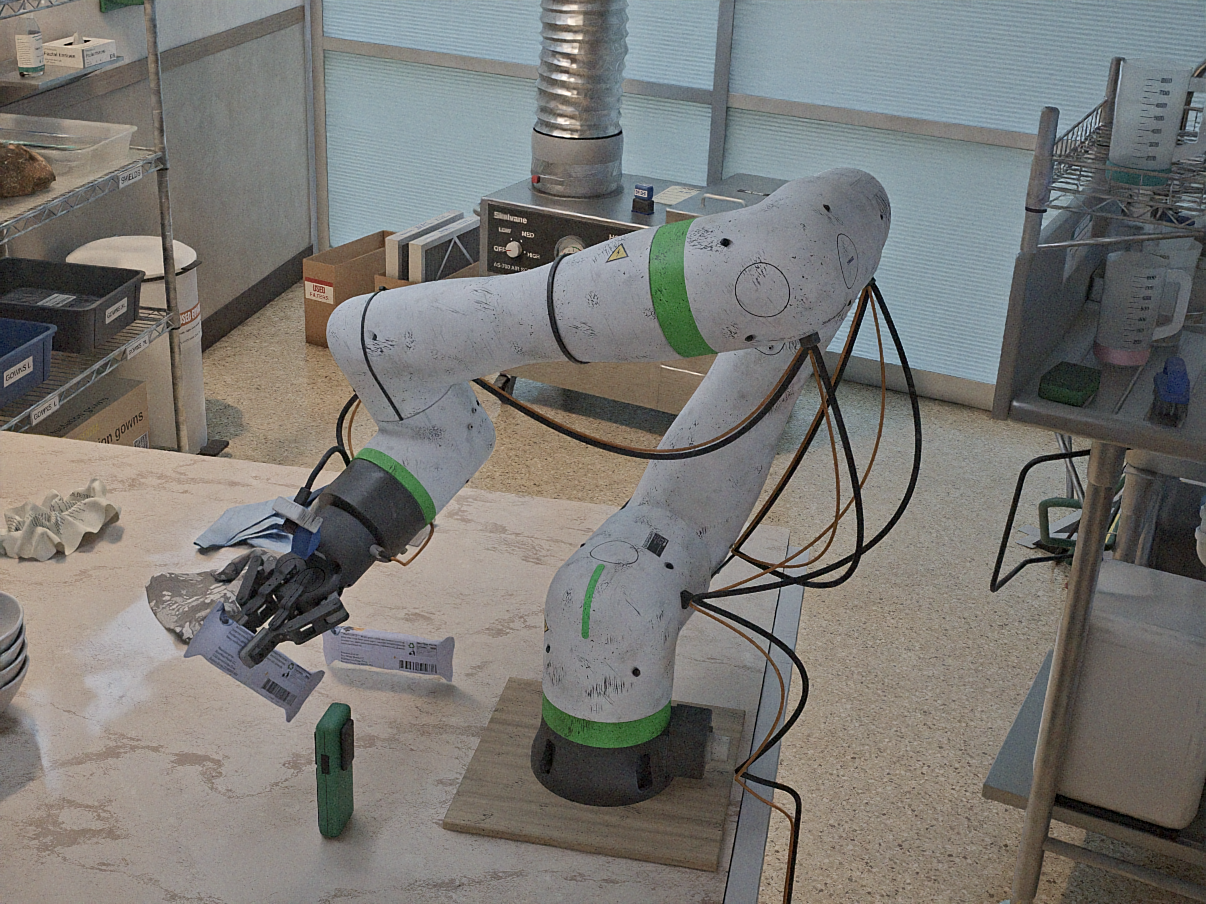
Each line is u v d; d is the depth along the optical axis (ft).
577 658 5.002
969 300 15.106
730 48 15.324
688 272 4.400
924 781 9.656
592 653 4.971
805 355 4.532
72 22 12.792
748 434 5.232
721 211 13.423
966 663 10.968
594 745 5.111
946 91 14.509
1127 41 13.629
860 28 14.680
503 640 6.181
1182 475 9.068
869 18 14.613
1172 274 7.918
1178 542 10.505
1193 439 7.086
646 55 15.789
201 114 15.259
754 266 4.308
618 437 14.386
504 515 7.202
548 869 4.915
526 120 16.695
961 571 12.240
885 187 15.108
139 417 12.028
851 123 15.020
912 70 14.593
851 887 8.707
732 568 6.820
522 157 16.882
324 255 16.255
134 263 12.558
